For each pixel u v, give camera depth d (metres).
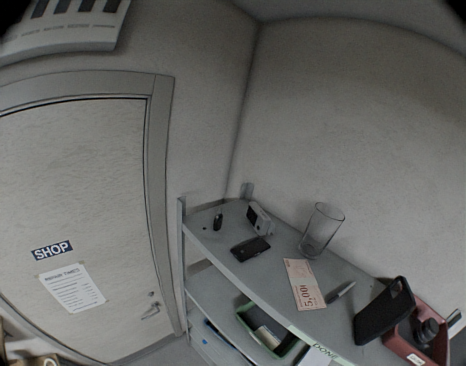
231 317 0.546
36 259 0.231
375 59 0.249
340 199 0.438
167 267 0.702
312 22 0.316
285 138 0.523
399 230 0.318
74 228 0.334
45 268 0.261
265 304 0.292
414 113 0.229
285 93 0.478
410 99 0.224
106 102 0.283
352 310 0.276
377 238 0.370
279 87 0.486
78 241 0.354
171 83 0.371
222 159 0.678
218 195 0.765
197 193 0.664
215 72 0.455
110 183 0.387
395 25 0.143
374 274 0.380
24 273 0.186
